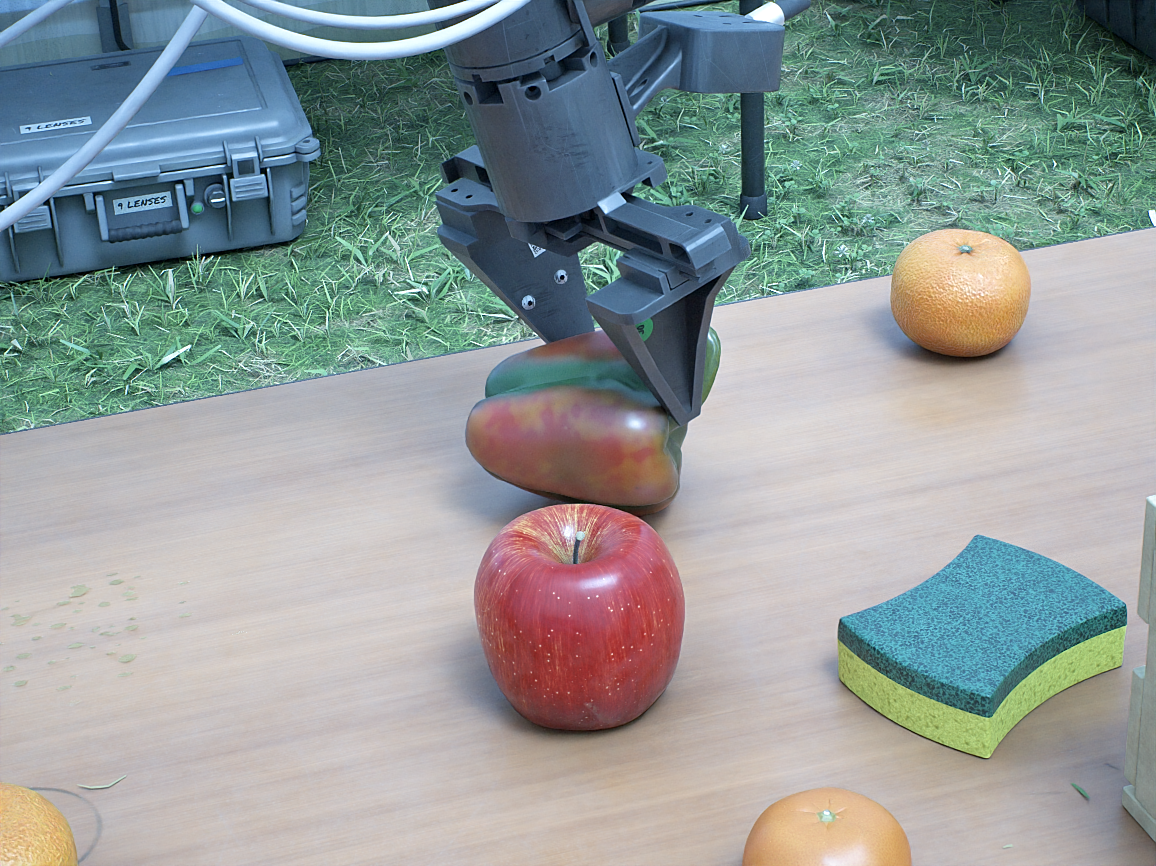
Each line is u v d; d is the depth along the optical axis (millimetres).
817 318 1160
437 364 1137
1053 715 888
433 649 941
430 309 2807
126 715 913
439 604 967
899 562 978
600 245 2892
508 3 854
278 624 960
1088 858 821
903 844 790
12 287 2903
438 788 868
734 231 923
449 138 3195
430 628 953
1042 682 889
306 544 1009
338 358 2715
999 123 3187
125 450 1082
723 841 836
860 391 1098
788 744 881
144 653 947
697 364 967
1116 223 2889
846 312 1164
